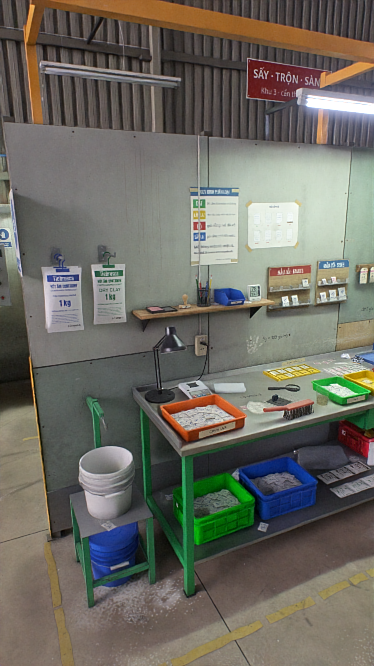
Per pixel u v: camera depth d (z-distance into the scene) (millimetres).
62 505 2409
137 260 2254
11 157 1903
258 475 2584
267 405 2231
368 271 2954
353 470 2754
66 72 3548
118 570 2095
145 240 2246
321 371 2707
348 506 2435
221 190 2354
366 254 2909
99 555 2063
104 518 2013
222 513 2156
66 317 1995
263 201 2483
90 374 2295
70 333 2198
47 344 2163
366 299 3009
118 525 1975
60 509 2410
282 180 2502
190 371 2550
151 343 2401
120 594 2078
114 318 2165
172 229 2293
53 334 2163
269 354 2767
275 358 2795
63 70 3529
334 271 2813
